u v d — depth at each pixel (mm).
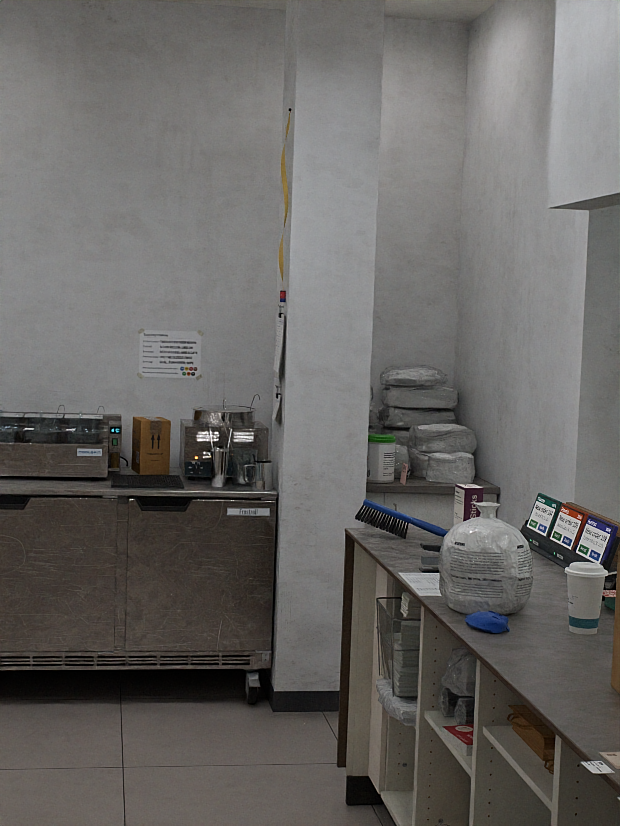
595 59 3738
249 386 6059
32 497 5097
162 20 5871
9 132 5809
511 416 5309
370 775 4231
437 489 5375
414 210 6112
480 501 3867
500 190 5533
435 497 5407
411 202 6107
